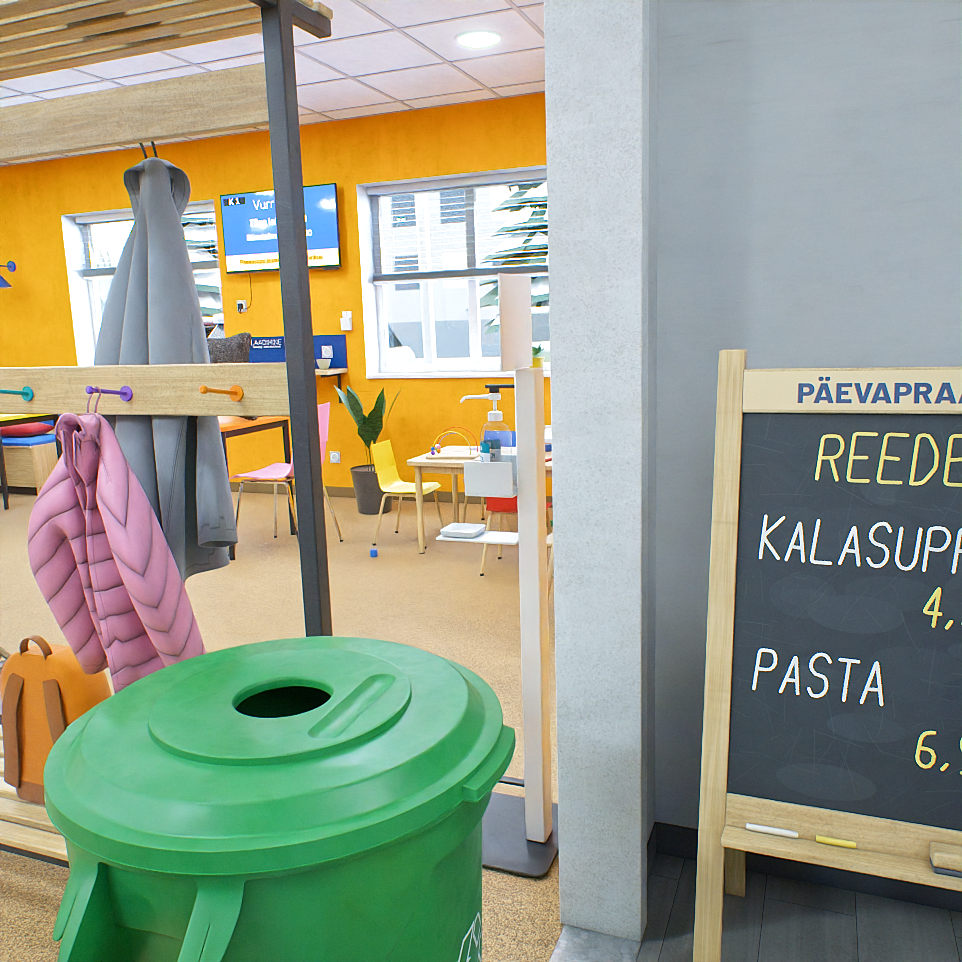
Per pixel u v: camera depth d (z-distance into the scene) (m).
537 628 1.950
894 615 1.282
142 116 1.611
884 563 1.290
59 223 6.927
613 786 1.685
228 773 0.972
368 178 5.867
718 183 1.709
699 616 1.878
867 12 1.565
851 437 1.315
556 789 2.302
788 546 1.341
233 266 6.299
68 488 1.659
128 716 1.126
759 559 1.356
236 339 4.704
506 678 3.033
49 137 1.701
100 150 6.589
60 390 1.808
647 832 1.918
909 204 1.594
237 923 0.903
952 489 1.262
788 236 1.679
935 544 1.267
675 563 1.877
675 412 1.819
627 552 1.590
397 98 5.375
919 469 1.279
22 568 4.703
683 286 1.768
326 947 0.927
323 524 1.649
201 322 1.812
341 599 3.980
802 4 1.600
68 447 1.627
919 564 1.273
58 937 0.908
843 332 1.673
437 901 1.030
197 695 1.160
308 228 6.016
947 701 1.251
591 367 1.554
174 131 1.591
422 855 0.975
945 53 1.532
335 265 5.991
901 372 1.288
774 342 1.722
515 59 4.660
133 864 0.893
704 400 1.793
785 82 1.633
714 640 1.369
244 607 3.911
